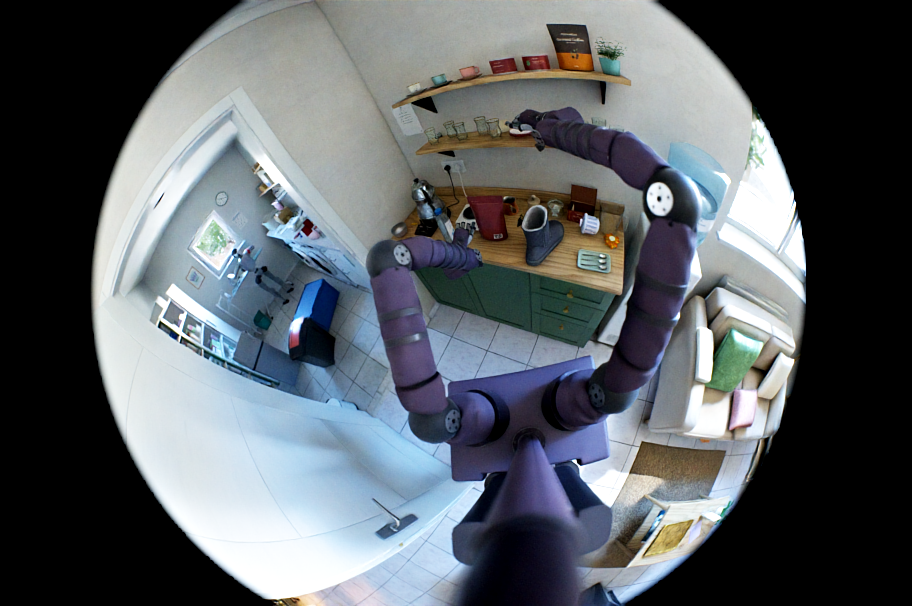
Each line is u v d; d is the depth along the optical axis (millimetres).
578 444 419
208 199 1842
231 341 2055
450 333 1854
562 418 431
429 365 411
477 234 1107
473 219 1098
